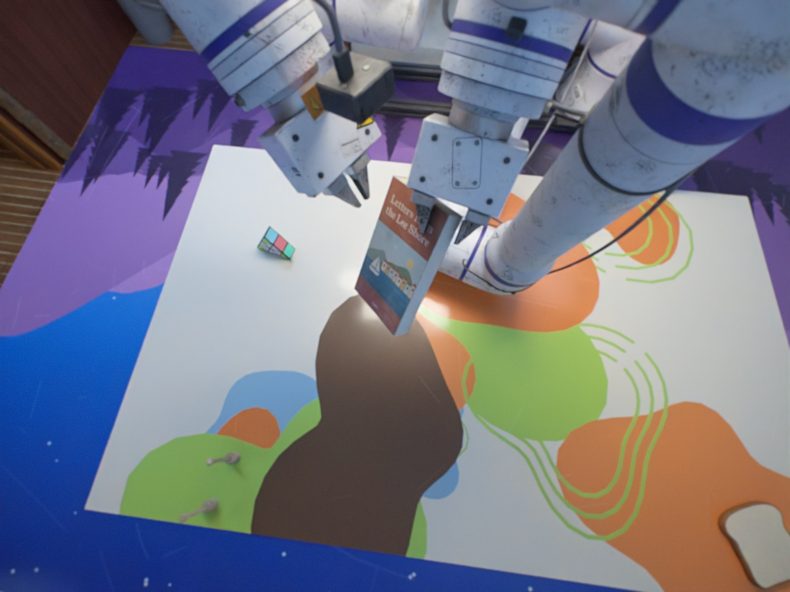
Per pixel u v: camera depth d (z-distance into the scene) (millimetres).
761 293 770
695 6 147
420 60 1703
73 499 640
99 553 612
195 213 844
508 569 600
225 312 759
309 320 752
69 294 777
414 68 968
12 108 1620
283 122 320
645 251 806
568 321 750
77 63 1973
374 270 483
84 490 645
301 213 843
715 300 765
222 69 277
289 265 797
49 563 607
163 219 842
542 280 782
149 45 2293
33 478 652
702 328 744
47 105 1844
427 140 330
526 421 682
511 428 677
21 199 1889
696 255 802
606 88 815
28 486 648
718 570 599
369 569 603
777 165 890
